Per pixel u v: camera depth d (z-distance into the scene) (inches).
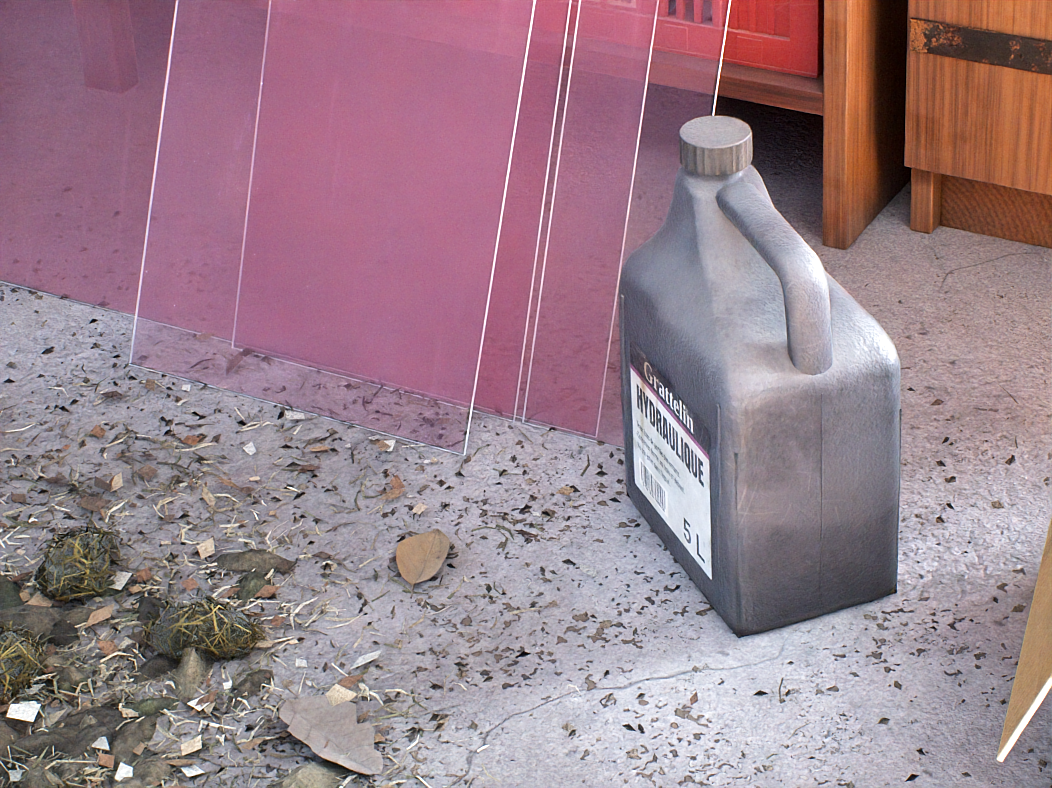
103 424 79.66
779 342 65.89
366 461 77.13
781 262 64.88
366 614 70.71
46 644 70.23
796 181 90.62
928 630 68.83
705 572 69.32
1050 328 81.41
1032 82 81.24
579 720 66.45
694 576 70.42
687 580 71.26
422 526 74.12
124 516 75.38
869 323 66.58
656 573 71.61
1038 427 76.72
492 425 78.42
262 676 68.52
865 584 69.29
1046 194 84.71
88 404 80.69
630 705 66.86
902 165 89.12
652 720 66.30
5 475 77.55
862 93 84.38
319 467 76.64
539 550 72.83
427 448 77.54
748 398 65.05
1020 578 70.54
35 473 77.56
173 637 69.13
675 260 68.69
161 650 69.23
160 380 81.67
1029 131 82.13
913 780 63.84
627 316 70.53
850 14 81.99
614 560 72.23
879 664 67.72
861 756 64.70
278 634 70.19
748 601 68.11
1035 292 83.32
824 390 65.65
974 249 85.88
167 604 70.15
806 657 68.13
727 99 96.38
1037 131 81.98
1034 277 84.13
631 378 71.26
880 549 68.87
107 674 68.88
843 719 65.93
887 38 85.24
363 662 68.59
